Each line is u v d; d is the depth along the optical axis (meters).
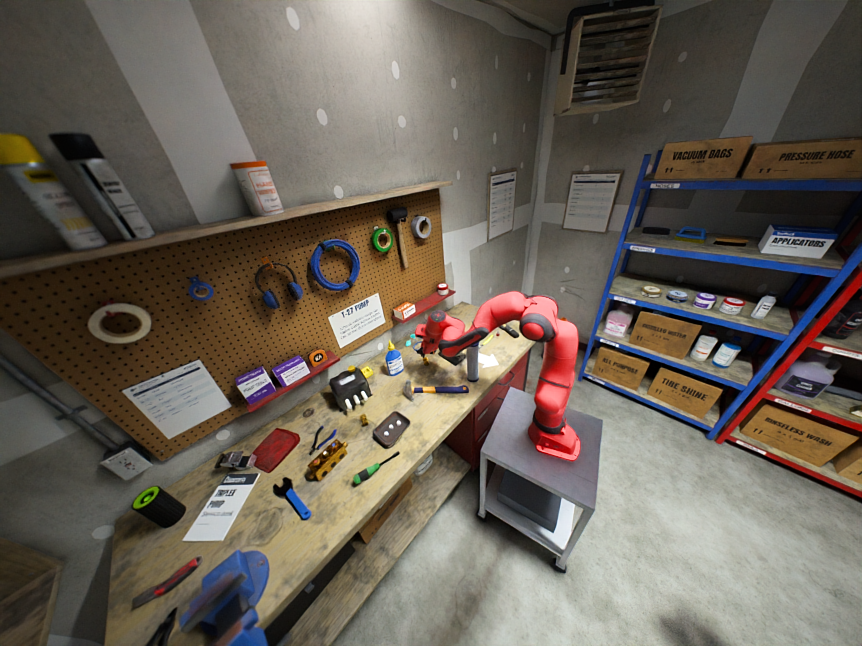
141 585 0.769
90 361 0.752
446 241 1.726
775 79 1.329
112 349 0.776
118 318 0.764
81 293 0.701
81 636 0.968
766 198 1.509
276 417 1.252
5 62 0.549
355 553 1.340
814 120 1.304
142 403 0.863
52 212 0.591
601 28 1.257
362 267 1.302
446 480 1.604
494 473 1.583
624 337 2.063
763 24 1.288
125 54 0.647
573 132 2.007
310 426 1.192
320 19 0.896
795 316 1.524
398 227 1.334
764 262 1.325
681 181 1.406
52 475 0.786
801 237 1.282
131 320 0.785
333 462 1.007
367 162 1.174
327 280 1.141
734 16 1.333
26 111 0.581
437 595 1.314
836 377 1.563
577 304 2.580
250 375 1.037
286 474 1.013
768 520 1.455
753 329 1.459
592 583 1.305
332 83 0.981
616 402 2.186
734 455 1.757
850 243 1.365
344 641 1.212
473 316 1.873
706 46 1.429
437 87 1.309
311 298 1.164
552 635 1.177
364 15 0.986
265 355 1.099
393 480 0.961
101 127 0.656
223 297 0.930
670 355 1.843
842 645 1.092
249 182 0.818
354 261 1.204
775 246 1.348
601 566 1.354
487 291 2.336
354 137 1.100
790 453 1.620
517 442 1.191
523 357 1.678
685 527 1.459
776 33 1.275
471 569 1.385
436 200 1.515
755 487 1.592
